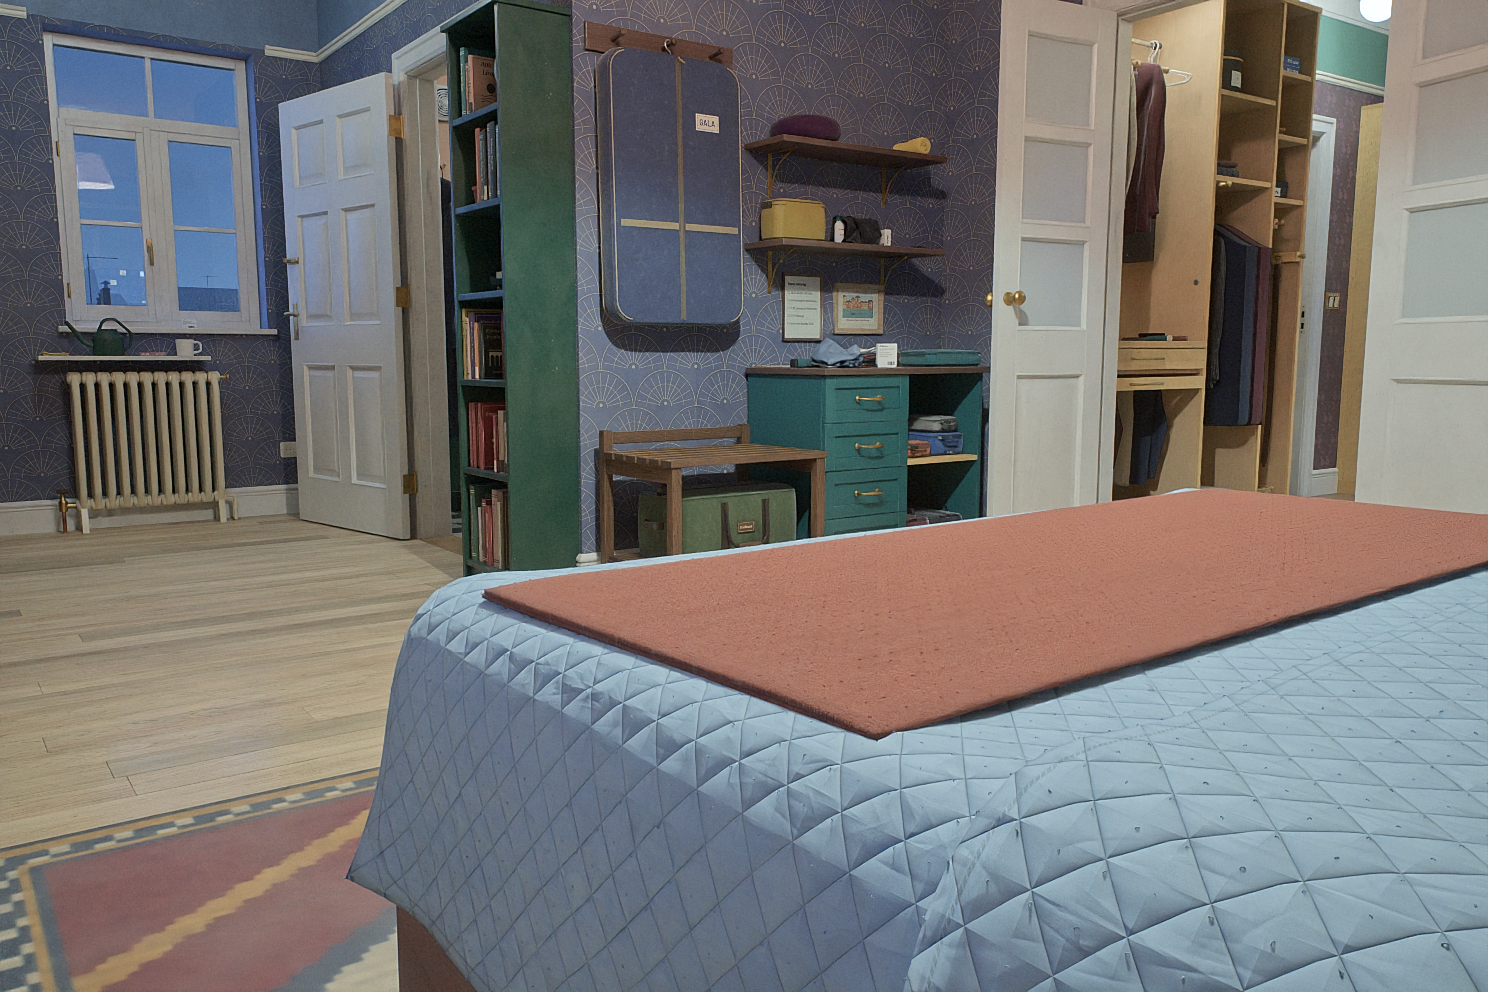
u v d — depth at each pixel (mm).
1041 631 948
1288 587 1132
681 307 3967
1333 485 6944
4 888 1834
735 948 695
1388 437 3341
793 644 908
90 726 2634
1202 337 5058
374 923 1711
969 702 769
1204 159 4992
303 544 5115
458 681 1067
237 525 5679
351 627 3568
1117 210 4249
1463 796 544
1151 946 463
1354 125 6692
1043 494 4172
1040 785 557
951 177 4797
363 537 5307
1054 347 4114
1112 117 4195
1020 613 1016
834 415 3981
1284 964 431
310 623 3622
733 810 721
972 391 4452
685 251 3962
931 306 4860
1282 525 1534
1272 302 5519
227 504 5932
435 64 4830
